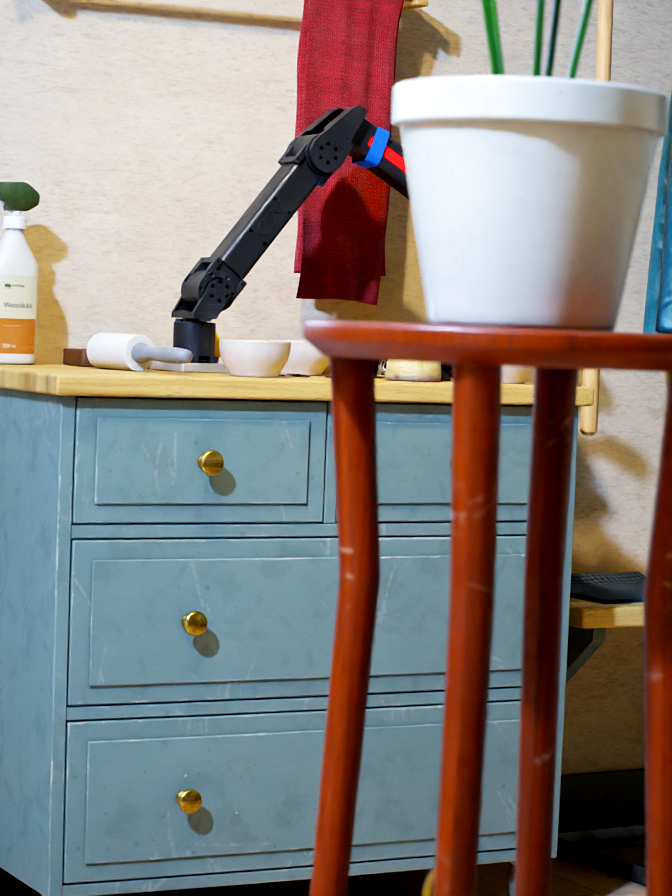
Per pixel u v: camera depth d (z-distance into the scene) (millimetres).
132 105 3611
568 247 1624
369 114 3697
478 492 1577
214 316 3398
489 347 1549
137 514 3151
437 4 3853
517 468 3424
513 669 3446
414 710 3374
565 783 4052
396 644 3348
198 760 3213
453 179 1629
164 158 3643
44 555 3139
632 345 1559
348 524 1726
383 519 3330
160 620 3173
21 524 3217
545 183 1610
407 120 1652
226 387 3181
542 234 1618
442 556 3375
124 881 3179
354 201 3687
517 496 3428
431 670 3379
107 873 3164
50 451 3123
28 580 3192
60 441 3093
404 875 3787
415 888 3702
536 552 1804
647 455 4109
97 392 3093
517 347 1546
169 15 3630
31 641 3181
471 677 1587
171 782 3196
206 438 3188
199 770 3215
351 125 3477
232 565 3218
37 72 3534
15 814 3236
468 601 1586
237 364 3262
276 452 3239
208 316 3394
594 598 3716
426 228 1662
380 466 3317
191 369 3374
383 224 3714
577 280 1633
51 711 3114
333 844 1741
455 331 1554
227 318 3712
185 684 3201
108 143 3597
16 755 3232
